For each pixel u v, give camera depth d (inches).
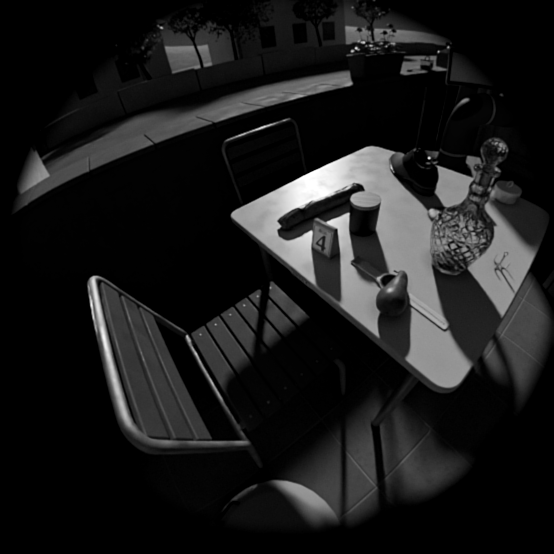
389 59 61.95
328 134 62.84
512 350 42.21
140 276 53.23
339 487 32.41
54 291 42.82
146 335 23.42
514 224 25.59
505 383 38.34
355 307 20.84
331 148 66.16
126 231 46.23
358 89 60.04
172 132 43.88
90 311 49.87
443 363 16.54
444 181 33.41
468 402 37.71
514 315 47.20
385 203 31.01
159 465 36.43
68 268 42.61
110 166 37.98
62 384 36.38
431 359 16.89
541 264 55.12
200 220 54.87
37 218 35.05
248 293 60.92
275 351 31.03
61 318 46.30
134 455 37.59
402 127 79.30
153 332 25.44
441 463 32.14
